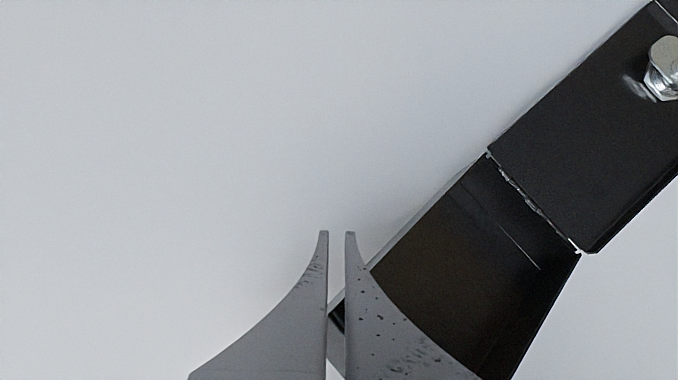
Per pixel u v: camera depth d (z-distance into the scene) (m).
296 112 0.291
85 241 0.291
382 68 0.290
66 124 0.294
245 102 0.292
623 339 0.281
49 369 0.288
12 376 0.289
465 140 0.288
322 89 0.291
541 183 0.265
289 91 0.291
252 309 0.287
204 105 0.292
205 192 0.290
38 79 0.295
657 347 0.281
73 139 0.293
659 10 0.286
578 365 0.281
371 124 0.289
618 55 0.280
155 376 0.287
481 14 0.290
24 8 0.297
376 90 0.290
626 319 0.282
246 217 0.289
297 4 0.293
